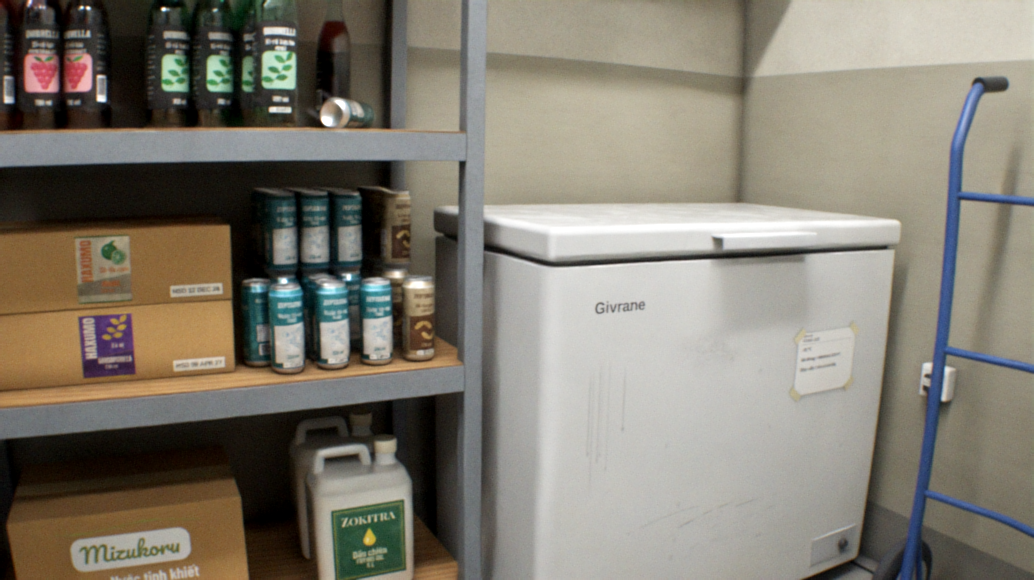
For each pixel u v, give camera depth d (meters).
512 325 1.367
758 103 2.113
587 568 1.370
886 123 1.735
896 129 1.711
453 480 1.663
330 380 1.267
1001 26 1.443
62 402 1.078
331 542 1.373
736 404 1.476
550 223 1.302
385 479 1.408
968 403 1.575
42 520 1.158
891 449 1.767
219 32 1.208
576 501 1.335
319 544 1.377
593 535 1.364
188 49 1.208
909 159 1.686
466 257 1.347
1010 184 1.461
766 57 2.070
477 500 1.427
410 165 1.755
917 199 1.674
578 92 1.924
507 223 1.367
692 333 1.398
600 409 1.328
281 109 1.200
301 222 1.383
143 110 1.475
